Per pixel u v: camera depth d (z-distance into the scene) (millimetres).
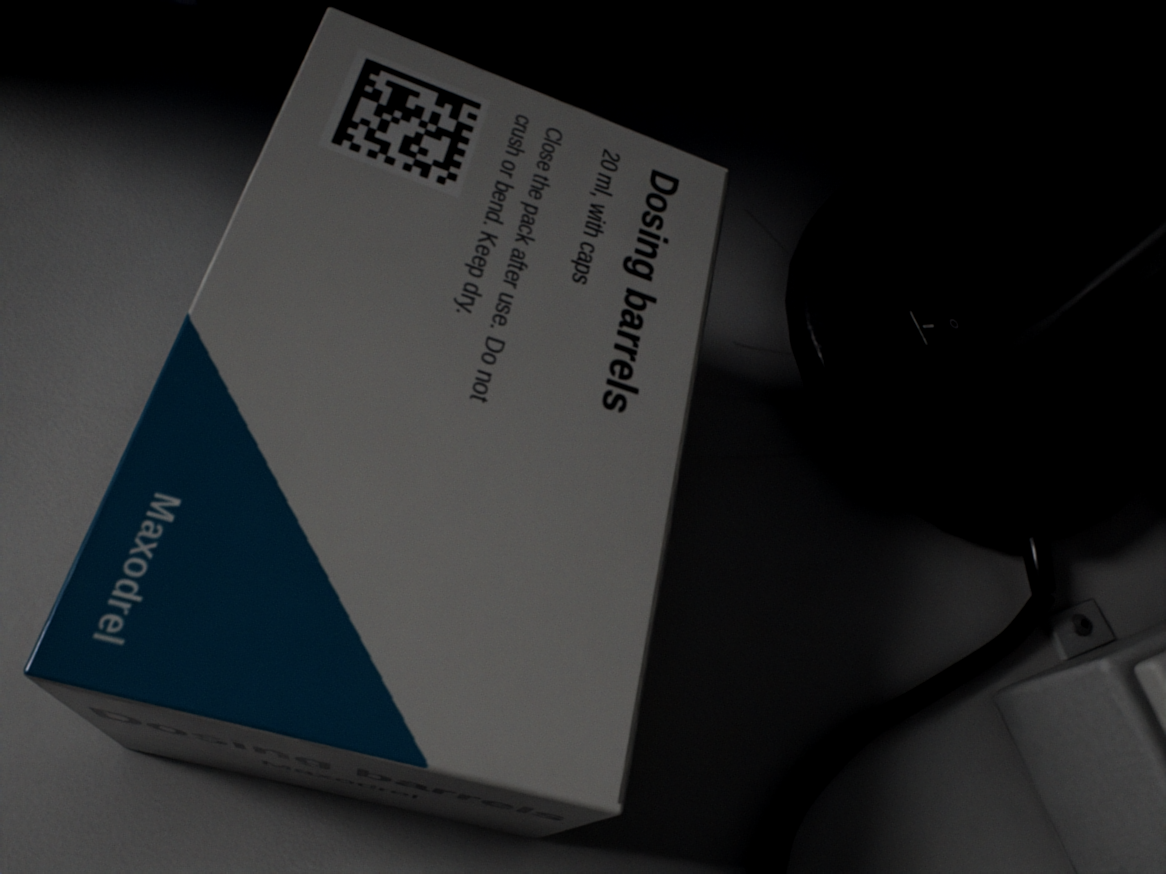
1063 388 291
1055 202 361
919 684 263
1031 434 280
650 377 184
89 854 186
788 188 317
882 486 284
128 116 247
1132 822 232
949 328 276
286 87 267
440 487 162
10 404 212
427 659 150
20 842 183
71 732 193
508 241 185
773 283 300
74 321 223
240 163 253
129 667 136
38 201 231
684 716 237
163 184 244
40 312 222
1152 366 310
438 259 178
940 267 293
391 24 272
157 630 139
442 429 166
